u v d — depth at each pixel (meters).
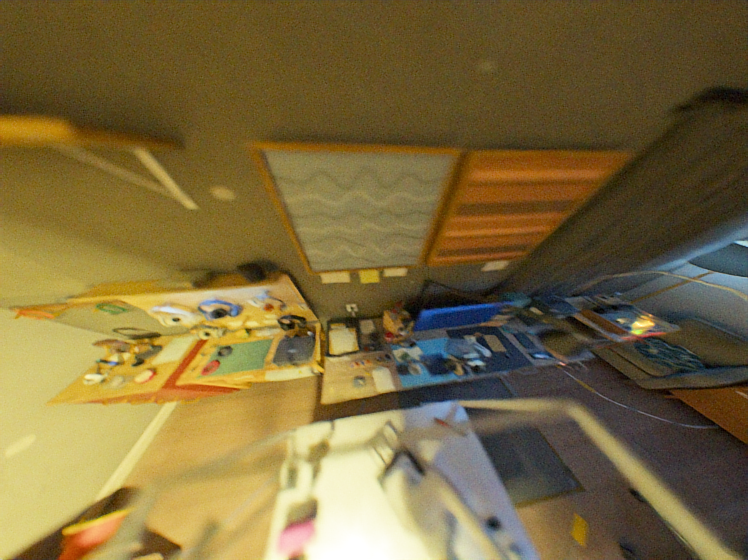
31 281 0.667
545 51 0.371
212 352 1.120
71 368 0.921
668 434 1.232
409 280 1.039
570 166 0.541
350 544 0.535
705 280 1.379
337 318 1.340
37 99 0.330
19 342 0.792
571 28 0.350
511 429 1.253
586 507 0.966
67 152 0.394
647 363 1.342
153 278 0.741
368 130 0.437
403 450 0.687
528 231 0.754
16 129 0.236
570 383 1.522
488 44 0.352
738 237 1.174
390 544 0.535
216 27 0.296
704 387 1.238
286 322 1.033
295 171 0.447
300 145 0.398
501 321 1.244
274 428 1.255
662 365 1.310
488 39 0.347
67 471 0.867
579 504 0.975
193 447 1.169
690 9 0.352
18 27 0.273
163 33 0.294
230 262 0.728
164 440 1.198
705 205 0.766
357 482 0.640
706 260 1.219
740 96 0.447
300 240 0.629
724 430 1.251
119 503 0.974
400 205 0.565
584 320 1.178
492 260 0.891
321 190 0.493
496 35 0.343
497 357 1.097
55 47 0.291
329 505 0.597
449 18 0.321
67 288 0.720
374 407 1.366
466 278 1.114
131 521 0.242
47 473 0.814
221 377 0.987
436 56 0.355
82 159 0.407
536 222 0.716
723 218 0.877
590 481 1.046
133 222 0.541
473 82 0.394
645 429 1.255
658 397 1.430
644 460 1.122
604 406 1.377
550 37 0.356
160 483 0.271
